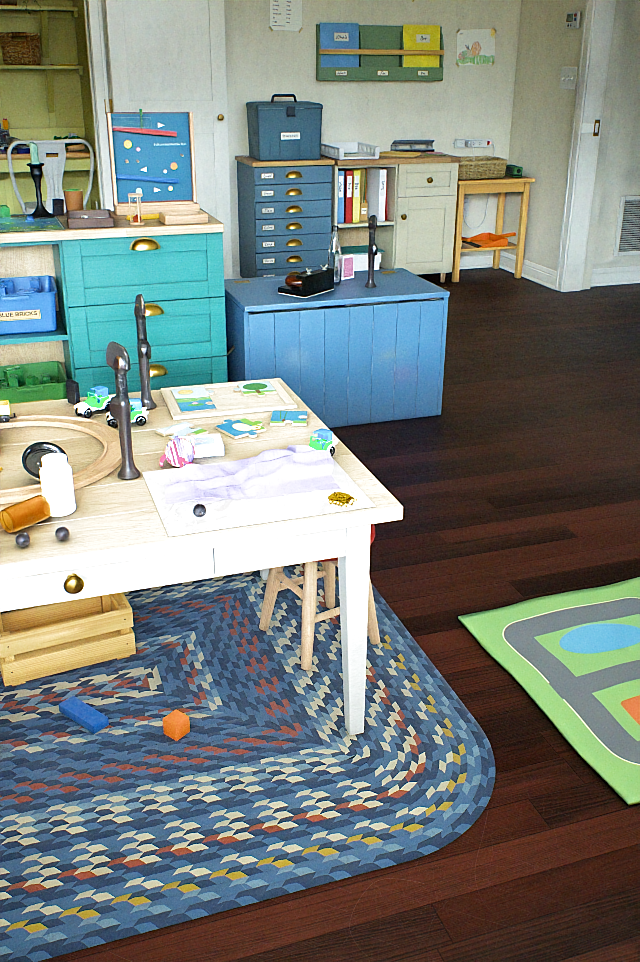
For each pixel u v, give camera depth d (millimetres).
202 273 3310
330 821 1766
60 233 3078
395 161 5509
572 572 2637
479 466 3311
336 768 1897
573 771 1903
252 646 2286
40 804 1799
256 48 5421
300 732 1998
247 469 1847
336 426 3645
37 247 3443
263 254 5476
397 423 3690
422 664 2227
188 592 2513
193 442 1898
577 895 1622
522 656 2248
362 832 1744
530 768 1910
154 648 2274
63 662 2167
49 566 1565
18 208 6209
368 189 5790
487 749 1955
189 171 3472
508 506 3019
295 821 1766
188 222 3223
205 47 5243
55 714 2047
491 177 5824
